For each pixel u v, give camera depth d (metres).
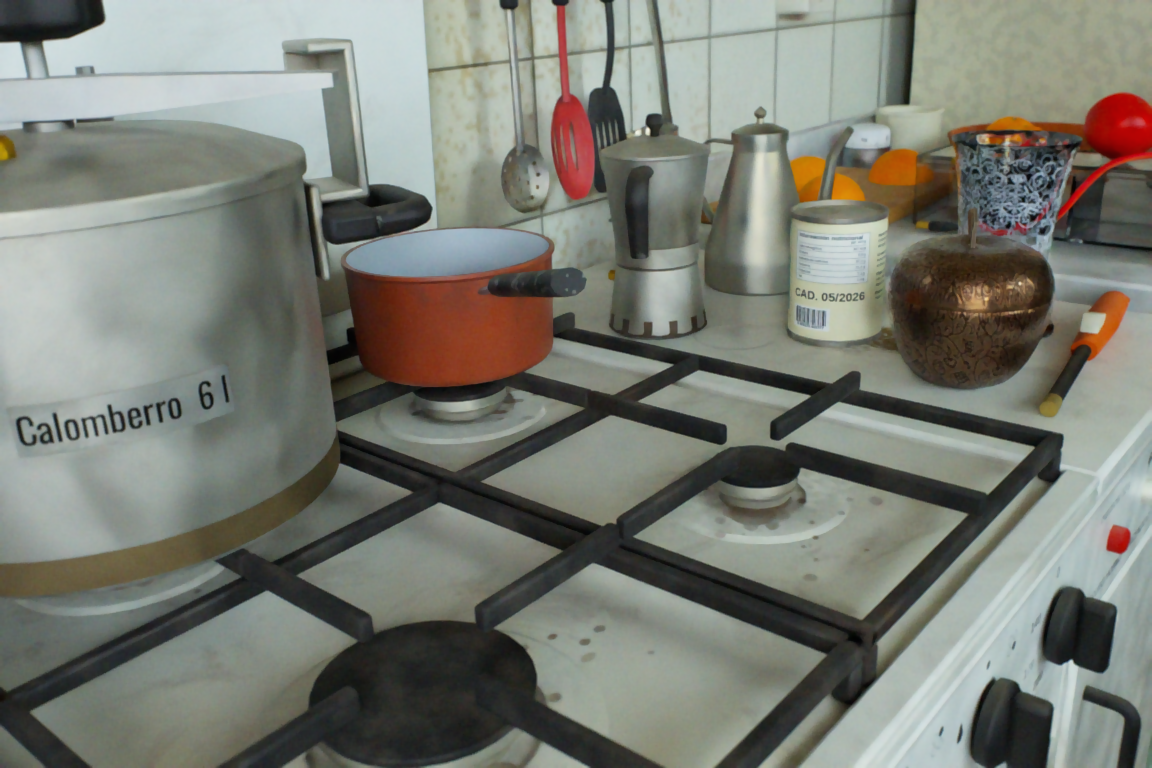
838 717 0.422
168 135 0.475
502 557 0.552
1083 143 1.216
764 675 0.449
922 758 0.440
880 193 1.187
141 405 0.436
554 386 0.677
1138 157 0.964
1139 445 0.659
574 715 0.426
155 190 0.417
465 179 0.960
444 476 0.584
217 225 0.442
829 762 0.389
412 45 0.825
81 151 0.438
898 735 0.413
